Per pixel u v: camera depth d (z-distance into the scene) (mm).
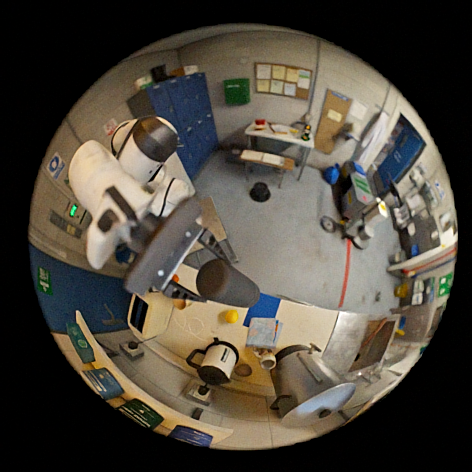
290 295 1399
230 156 2146
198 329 560
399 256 1089
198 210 142
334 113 990
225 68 754
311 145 1325
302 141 1360
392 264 1269
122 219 99
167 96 732
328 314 543
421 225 691
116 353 222
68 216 435
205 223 873
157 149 148
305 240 1633
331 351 446
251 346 498
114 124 581
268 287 1454
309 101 1013
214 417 128
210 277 210
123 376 87
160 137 136
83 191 69
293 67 546
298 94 968
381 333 473
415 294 614
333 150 1598
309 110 1146
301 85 803
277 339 521
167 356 437
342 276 1411
